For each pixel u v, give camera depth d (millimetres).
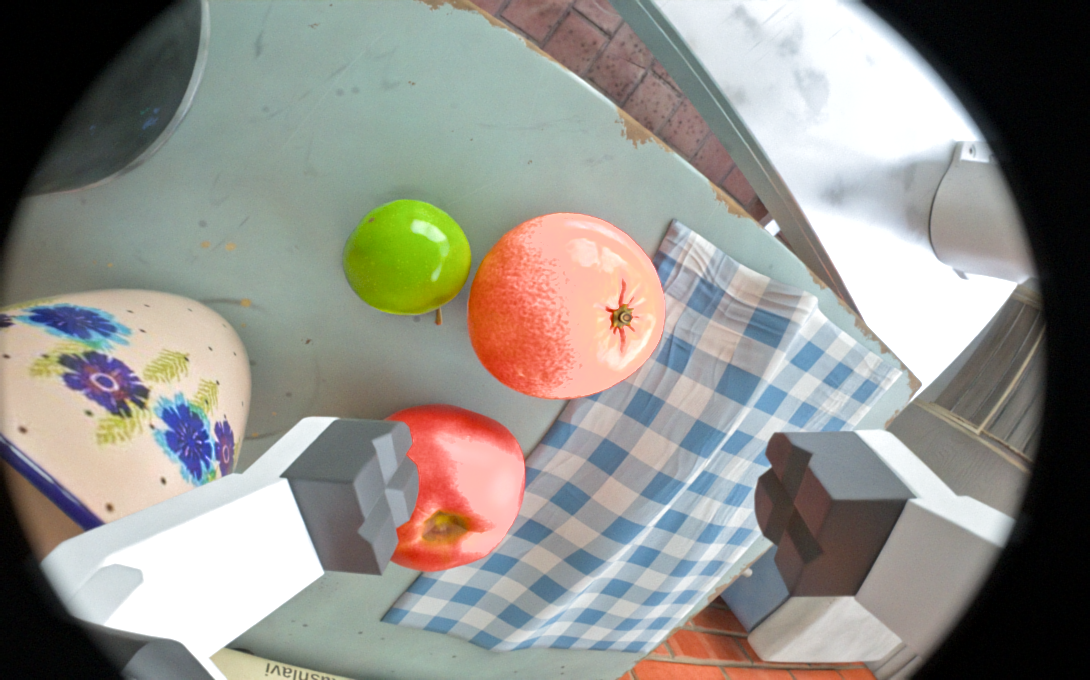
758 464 237
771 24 319
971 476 906
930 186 415
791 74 340
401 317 164
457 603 235
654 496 198
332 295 156
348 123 134
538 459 204
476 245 159
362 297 131
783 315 180
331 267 152
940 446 1002
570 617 261
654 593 259
